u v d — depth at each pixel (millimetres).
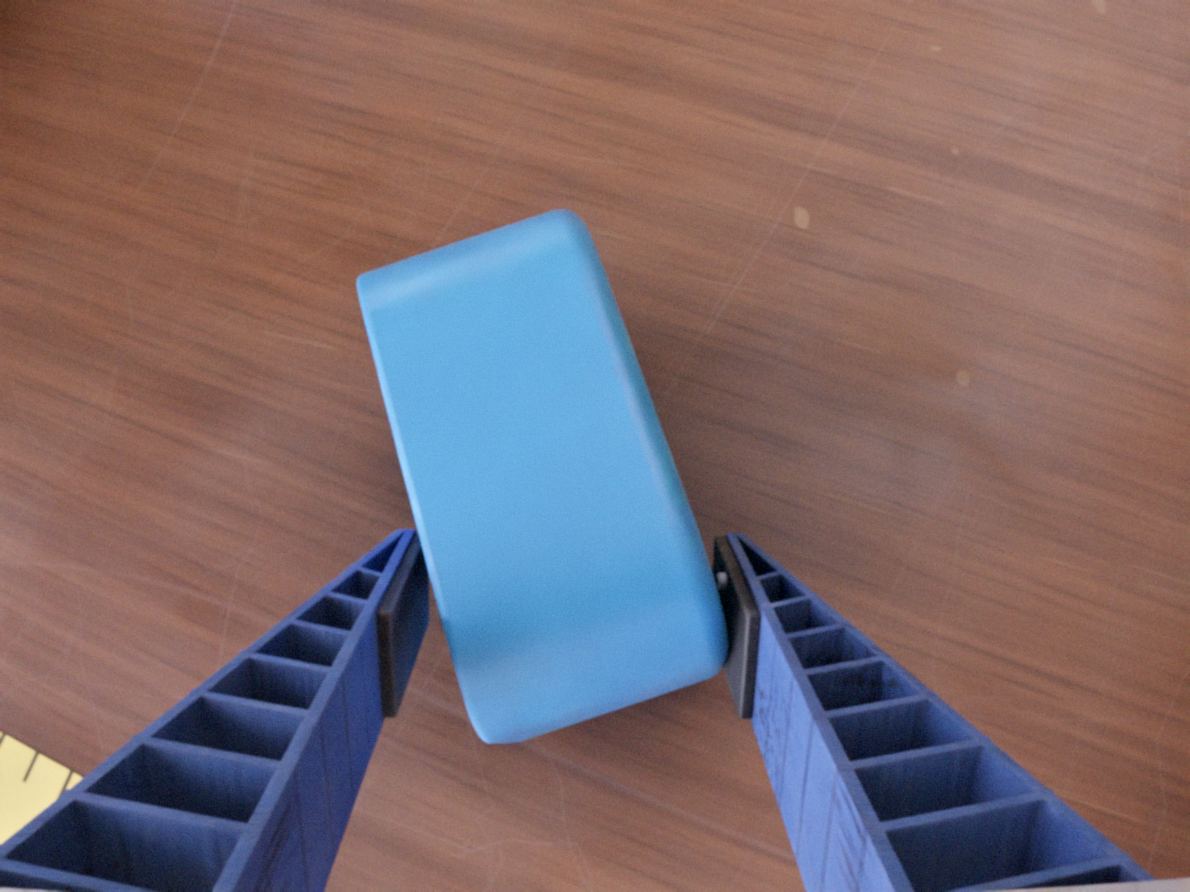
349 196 225
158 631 196
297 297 218
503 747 183
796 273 209
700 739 181
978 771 93
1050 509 188
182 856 78
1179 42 220
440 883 176
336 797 101
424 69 235
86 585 200
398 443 132
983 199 211
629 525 126
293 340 214
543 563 125
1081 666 179
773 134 221
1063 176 211
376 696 123
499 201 221
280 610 195
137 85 242
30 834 73
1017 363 198
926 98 221
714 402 201
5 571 203
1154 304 200
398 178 225
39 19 254
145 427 211
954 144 216
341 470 204
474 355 135
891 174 215
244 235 224
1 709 193
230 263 222
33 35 252
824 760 93
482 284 139
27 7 256
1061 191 210
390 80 235
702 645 131
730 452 198
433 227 220
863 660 111
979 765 93
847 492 193
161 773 89
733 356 204
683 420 201
